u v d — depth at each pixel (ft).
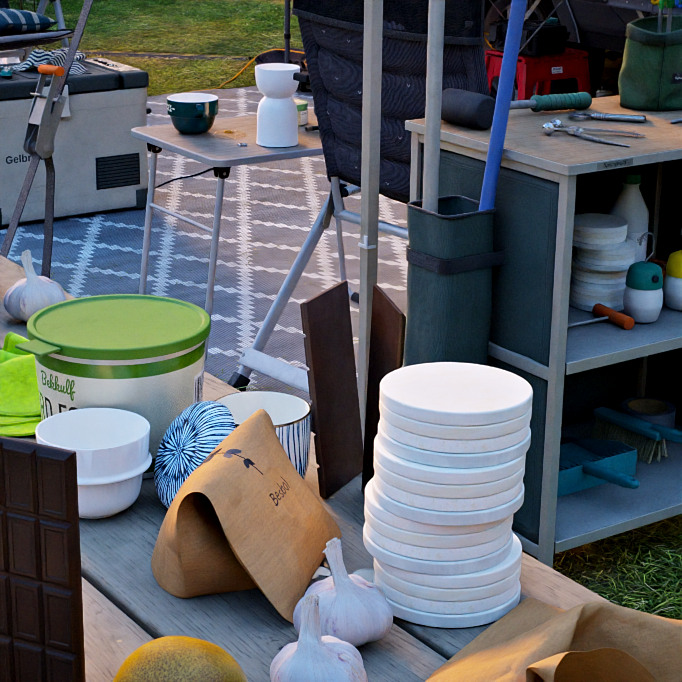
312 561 3.770
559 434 8.592
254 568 3.567
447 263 8.459
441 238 8.430
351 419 4.336
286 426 4.085
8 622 3.214
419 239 8.581
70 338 4.262
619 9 19.264
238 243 15.784
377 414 4.104
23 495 3.103
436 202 8.584
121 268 14.888
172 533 3.622
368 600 3.446
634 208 9.504
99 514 4.058
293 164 19.123
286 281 11.939
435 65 8.342
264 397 4.309
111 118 16.471
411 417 3.474
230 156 11.800
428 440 3.470
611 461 9.533
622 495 9.395
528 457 8.792
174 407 4.311
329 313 4.200
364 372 10.324
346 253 15.499
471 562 3.555
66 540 3.087
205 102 12.381
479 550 3.561
